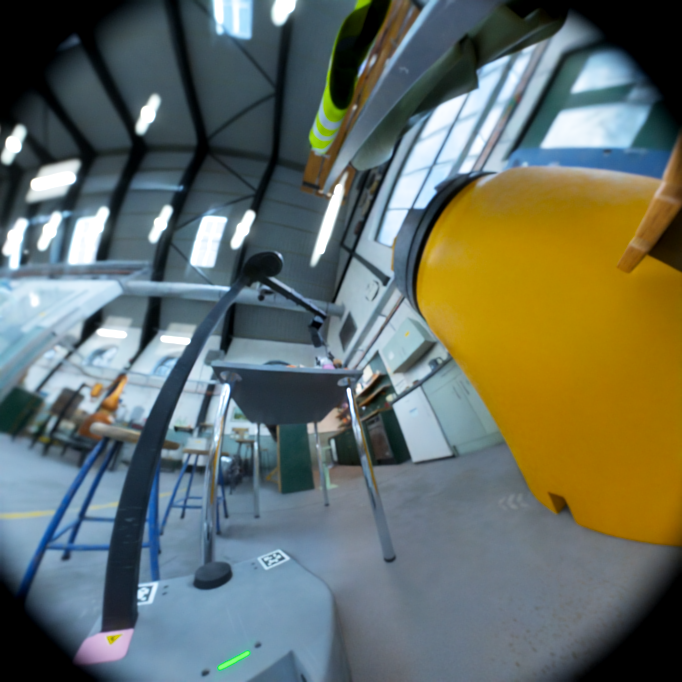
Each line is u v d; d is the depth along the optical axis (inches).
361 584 5.52
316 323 33.08
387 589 4.52
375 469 68.73
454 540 7.49
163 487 28.24
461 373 41.07
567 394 4.35
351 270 200.77
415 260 21.48
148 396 100.34
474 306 12.70
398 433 76.70
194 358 9.85
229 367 17.07
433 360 62.54
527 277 6.67
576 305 3.63
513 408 9.46
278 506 30.09
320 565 8.58
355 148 7.47
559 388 4.97
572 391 4.02
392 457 68.60
